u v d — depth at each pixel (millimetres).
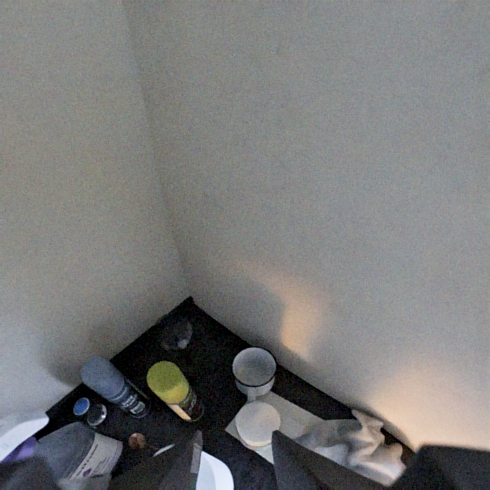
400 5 133
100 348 492
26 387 380
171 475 60
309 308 369
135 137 387
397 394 331
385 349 303
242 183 325
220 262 472
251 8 187
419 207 191
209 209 405
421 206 189
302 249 316
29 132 262
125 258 471
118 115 345
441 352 242
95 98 306
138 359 558
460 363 232
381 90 163
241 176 319
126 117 358
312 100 206
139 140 396
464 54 127
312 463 62
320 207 266
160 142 398
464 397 252
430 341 246
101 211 393
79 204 356
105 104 321
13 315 323
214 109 286
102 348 497
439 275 205
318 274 320
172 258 577
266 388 466
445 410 282
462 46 127
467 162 149
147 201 463
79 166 332
